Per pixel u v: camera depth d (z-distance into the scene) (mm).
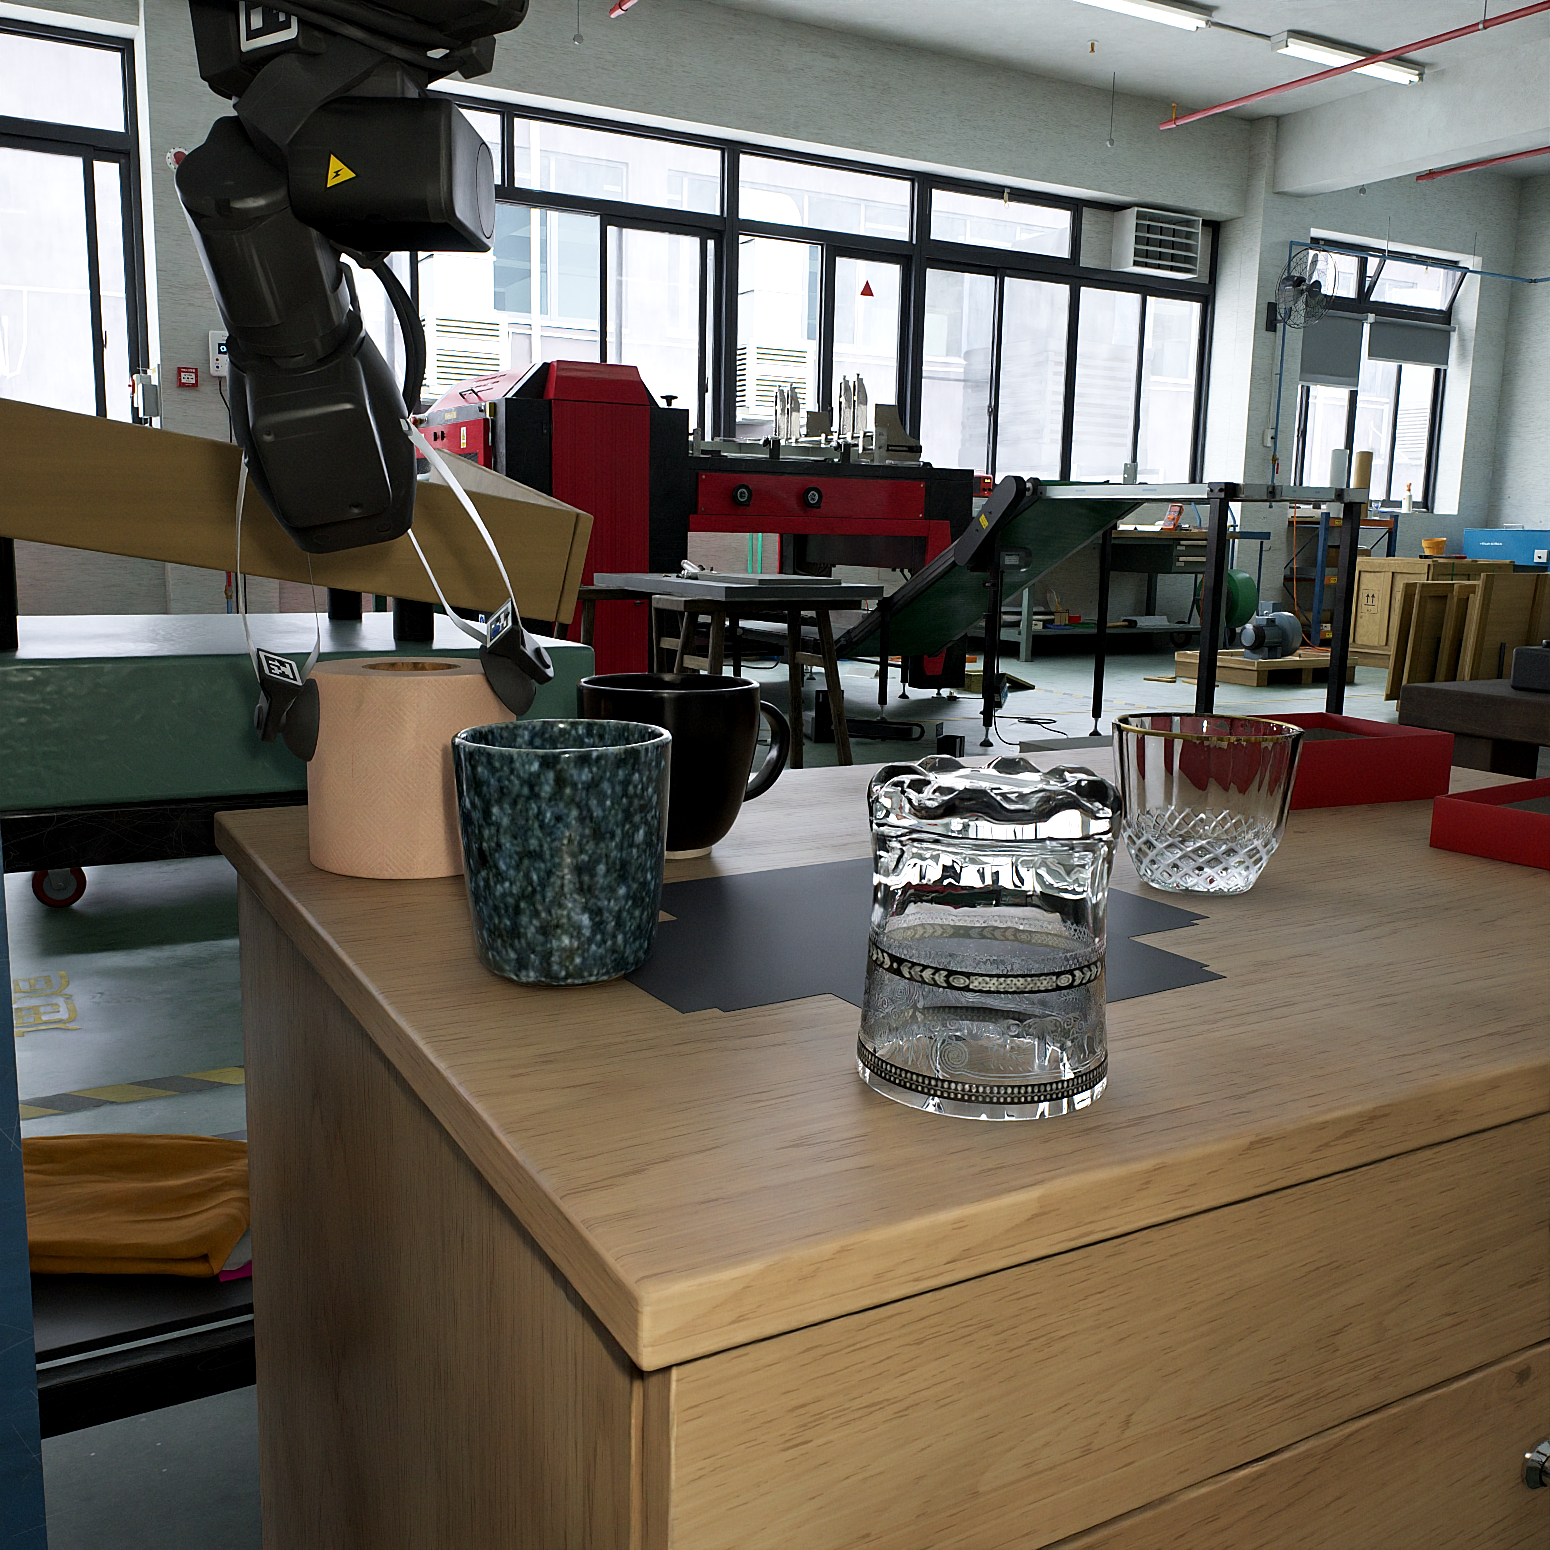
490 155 520
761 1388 371
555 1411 429
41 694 948
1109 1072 478
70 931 2780
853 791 977
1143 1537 454
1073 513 5378
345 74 463
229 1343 1092
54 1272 1156
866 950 609
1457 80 8879
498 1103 442
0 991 460
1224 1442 466
